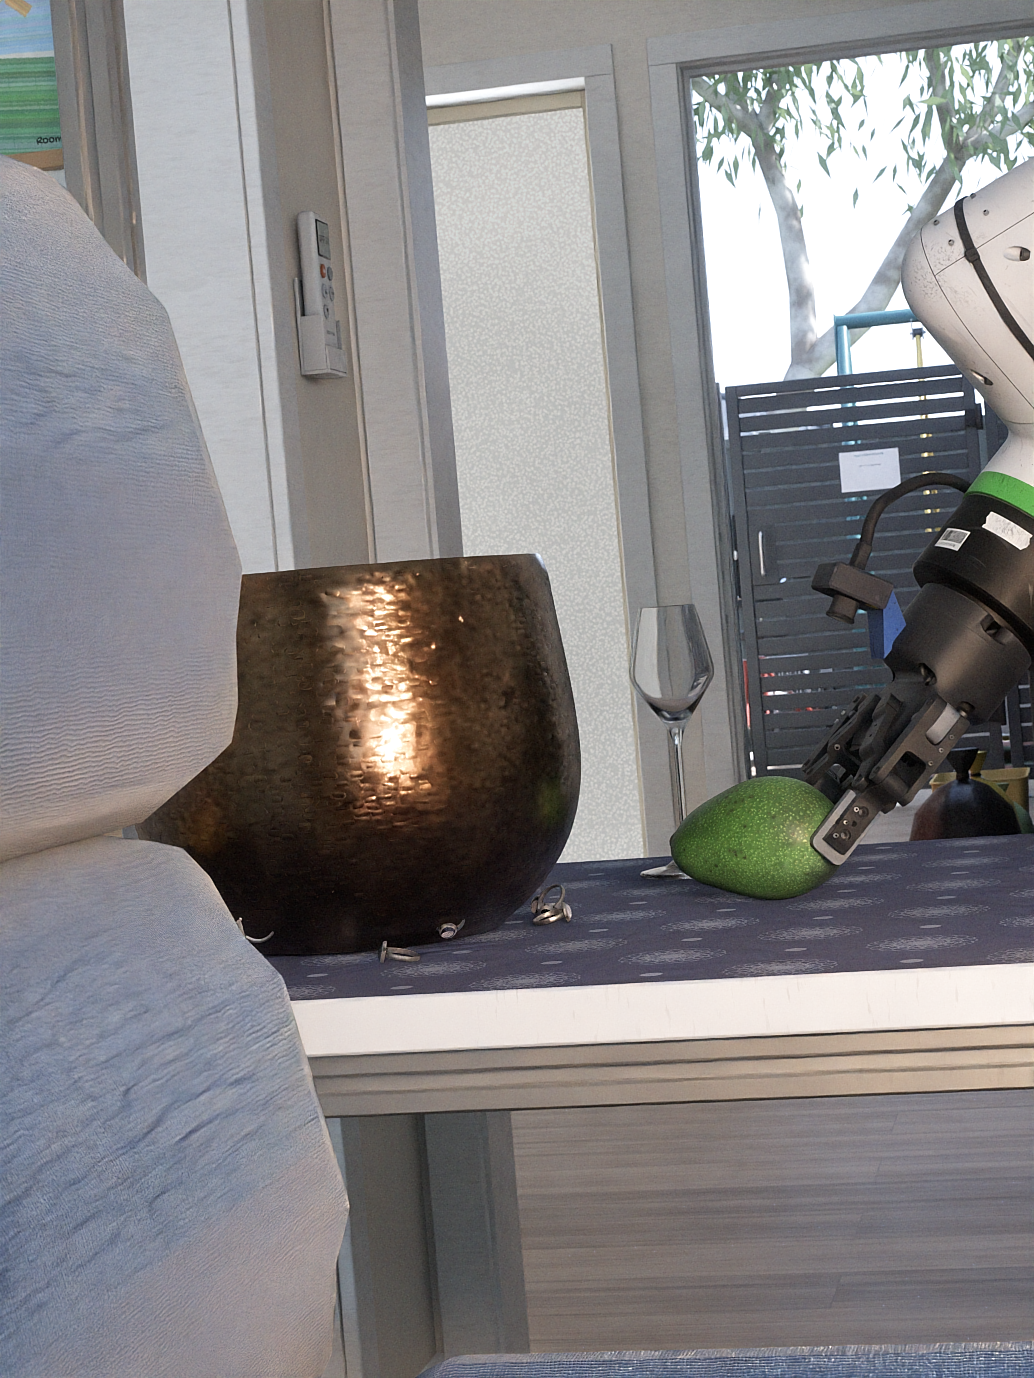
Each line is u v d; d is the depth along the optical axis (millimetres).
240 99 2642
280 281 2678
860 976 1204
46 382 674
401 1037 1252
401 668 1375
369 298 2969
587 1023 1232
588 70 5871
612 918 1490
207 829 1392
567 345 6084
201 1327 676
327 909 1392
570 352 6083
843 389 11063
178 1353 659
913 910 1412
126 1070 677
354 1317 2670
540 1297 3587
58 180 3057
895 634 1514
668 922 1449
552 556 6111
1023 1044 1200
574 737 1463
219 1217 692
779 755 11181
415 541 2970
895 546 11046
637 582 5896
